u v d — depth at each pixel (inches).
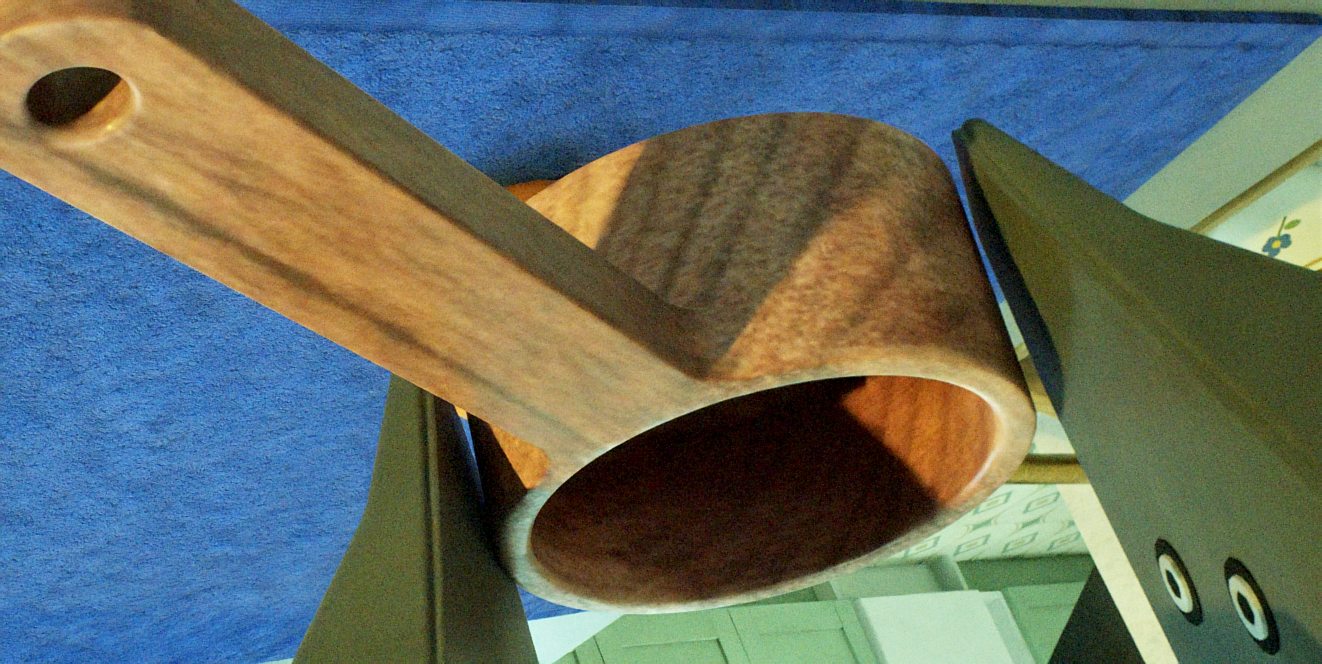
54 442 19.90
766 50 17.54
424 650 5.75
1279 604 5.47
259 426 21.18
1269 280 5.57
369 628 5.96
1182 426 5.69
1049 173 6.51
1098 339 6.17
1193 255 5.82
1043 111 20.55
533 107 17.10
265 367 19.94
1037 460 42.34
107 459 20.67
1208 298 5.62
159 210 4.85
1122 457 6.44
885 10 17.67
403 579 6.10
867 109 19.20
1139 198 24.05
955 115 19.96
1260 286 5.57
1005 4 18.57
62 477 20.70
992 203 6.82
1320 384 5.13
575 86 17.02
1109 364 6.17
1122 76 20.42
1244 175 24.52
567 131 17.67
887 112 19.40
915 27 18.05
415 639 5.82
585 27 16.23
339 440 22.23
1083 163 22.11
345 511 24.26
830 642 155.45
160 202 4.82
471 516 6.94
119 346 18.53
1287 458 4.99
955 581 172.66
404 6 15.12
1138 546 6.69
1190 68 20.79
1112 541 47.52
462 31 15.69
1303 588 5.22
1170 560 6.32
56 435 19.77
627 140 18.18
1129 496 6.55
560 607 31.04
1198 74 20.99
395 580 6.11
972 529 168.58
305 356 20.02
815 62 18.02
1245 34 20.49
